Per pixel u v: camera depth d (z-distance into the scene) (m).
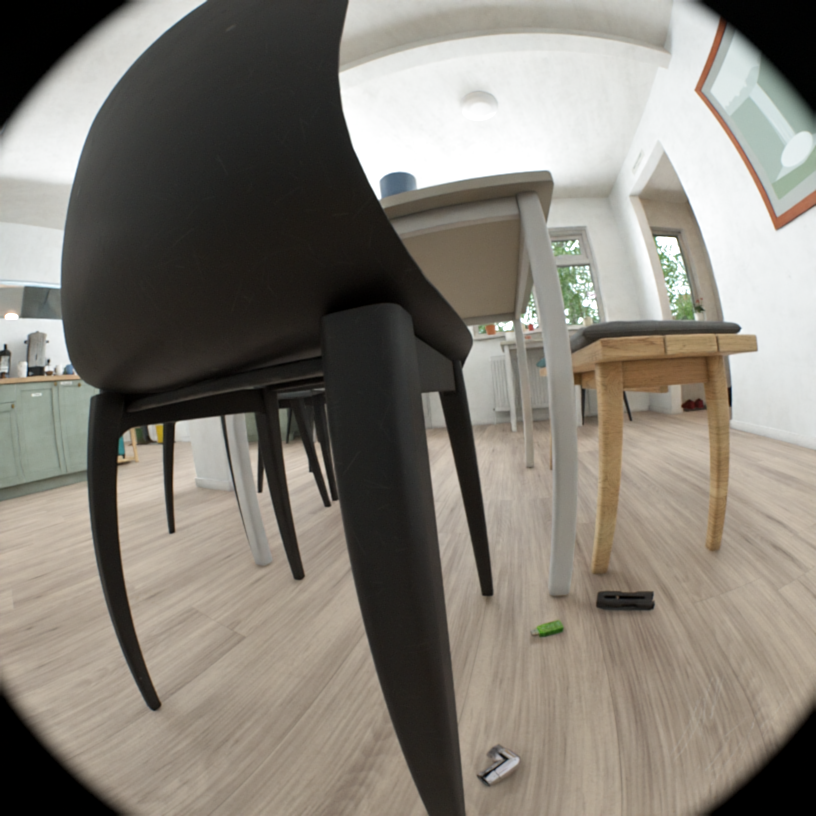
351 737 0.221
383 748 0.205
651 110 1.017
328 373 0.136
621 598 0.397
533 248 0.434
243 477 0.654
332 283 0.132
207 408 0.396
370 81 1.211
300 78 0.078
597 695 0.225
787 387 0.724
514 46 0.815
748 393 1.088
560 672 0.288
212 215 0.102
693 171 0.993
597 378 0.519
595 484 1.001
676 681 0.182
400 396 0.128
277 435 0.558
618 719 0.174
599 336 0.463
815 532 0.209
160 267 0.113
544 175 0.384
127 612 0.206
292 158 0.094
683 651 0.224
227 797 0.082
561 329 0.435
